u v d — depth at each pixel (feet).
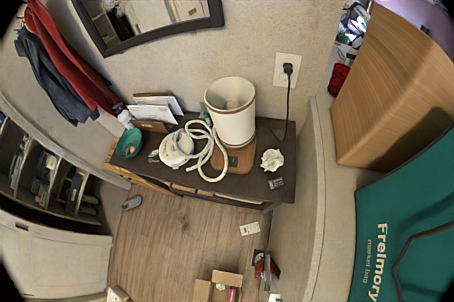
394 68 0.371
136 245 3.444
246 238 3.398
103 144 3.226
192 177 1.534
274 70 1.222
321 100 1.340
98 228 3.697
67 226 2.495
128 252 3.327
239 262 3.120
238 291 2.725
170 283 2.898
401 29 0.228
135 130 1.823
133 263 3.159
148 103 1.830
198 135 1.775
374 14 0.376
